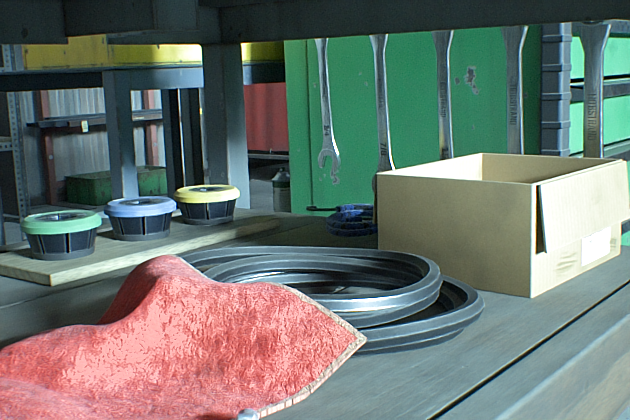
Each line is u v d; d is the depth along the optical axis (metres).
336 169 1.356
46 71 1.550
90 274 0.919
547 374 0.580
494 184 0.781
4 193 4.537
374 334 0.591
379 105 1.275
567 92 1.292
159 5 1.055
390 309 0.634
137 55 1.474
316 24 1.280
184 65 1.558
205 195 1.114
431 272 0.701
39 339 0.616
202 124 6.159
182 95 2.275
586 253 0.862
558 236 0.781
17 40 1.108
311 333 0.585
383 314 0.630
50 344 0.606
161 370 0.592
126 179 1.477
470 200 0.801
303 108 1.606
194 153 2.292
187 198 1.116
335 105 1.556
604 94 1.367
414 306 0.650
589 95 1.070
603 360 0.655
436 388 0.567
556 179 0.792
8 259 0.960
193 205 1.121
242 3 1.348
